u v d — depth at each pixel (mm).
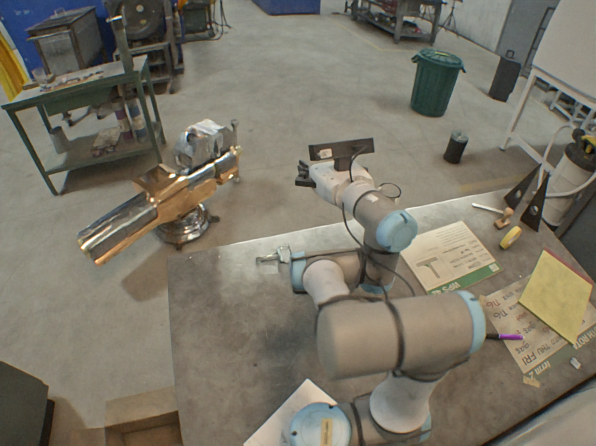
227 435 563
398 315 298
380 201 481
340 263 498
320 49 4521
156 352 1402
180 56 3723
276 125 2841
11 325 1400
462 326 291
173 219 1752
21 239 1838
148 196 1591
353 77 3732
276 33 5180
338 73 3807
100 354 1363
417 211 1020
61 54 2389
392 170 2420
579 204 1364
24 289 1569
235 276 834
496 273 846
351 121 2932
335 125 2867
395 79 3773
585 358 648
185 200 1769
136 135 2157
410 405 361
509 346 690
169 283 810
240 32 5254
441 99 2925
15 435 892
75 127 2905
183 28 4628
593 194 1277
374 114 3054
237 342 708
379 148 2627
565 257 889
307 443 389
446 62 2632
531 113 3471
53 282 1624
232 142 1900
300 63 4030
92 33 2795
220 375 652
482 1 5241
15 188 2224
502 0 4792
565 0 1719
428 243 923
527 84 2232
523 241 937
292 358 686
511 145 2826
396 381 358
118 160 2464
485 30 5449
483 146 2761
